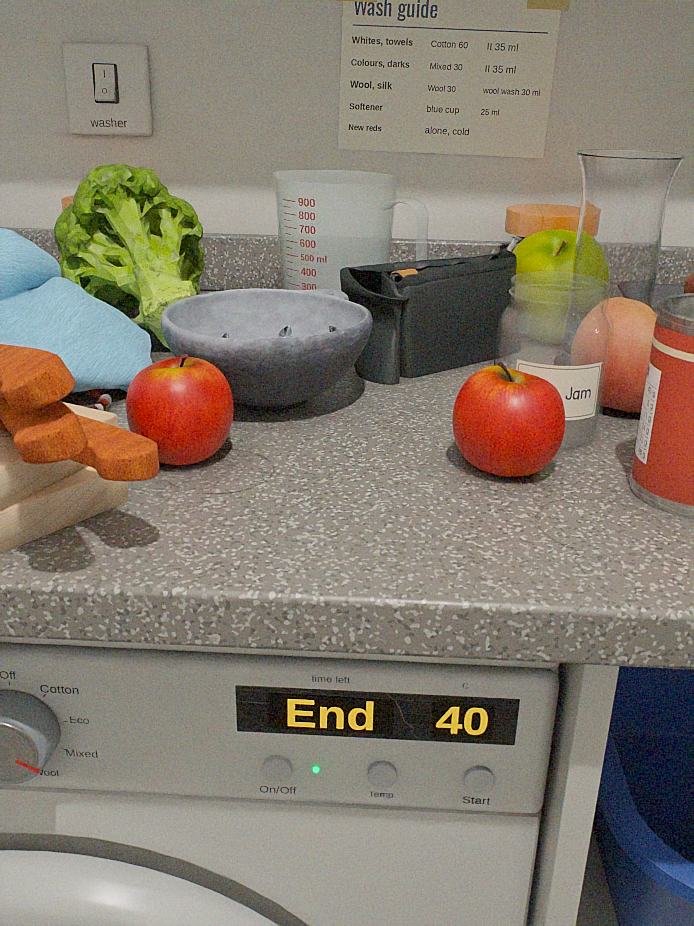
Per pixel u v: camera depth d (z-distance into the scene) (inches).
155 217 31.81
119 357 25.42
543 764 20.03
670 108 35.36
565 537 18.76
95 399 25.91
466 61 35.02
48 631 17.07
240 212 37.83
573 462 22.37
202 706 19.85
